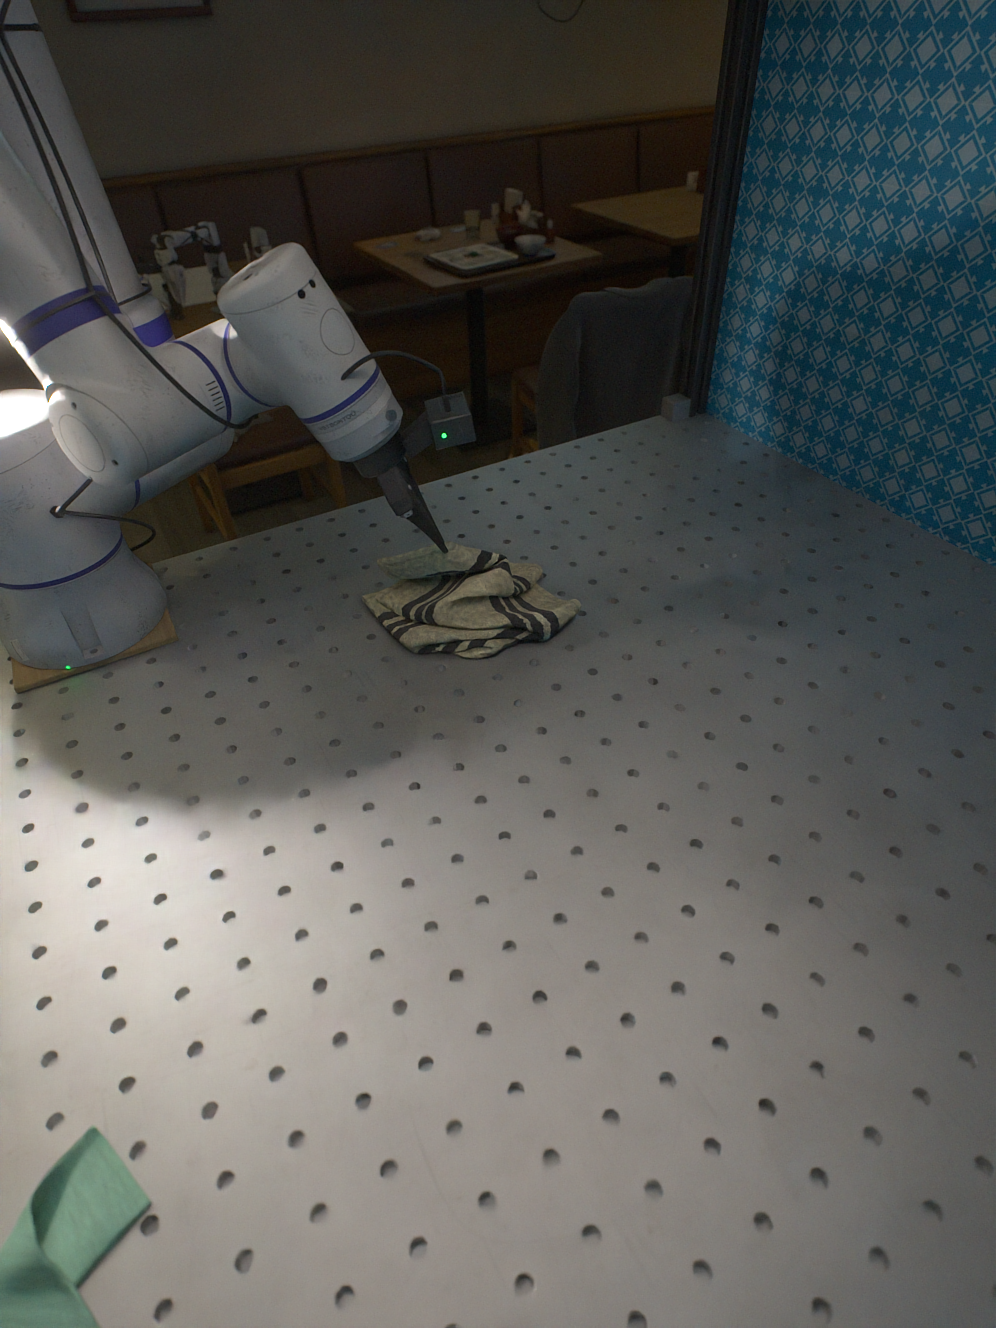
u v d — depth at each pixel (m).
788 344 1.218
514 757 0.813
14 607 0.896
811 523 1.142
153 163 3.058
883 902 0.672
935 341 1.007
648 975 0.630
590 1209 0.511
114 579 0.929
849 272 1.083
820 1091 0.560
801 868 0.700
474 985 0.628
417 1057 0.587
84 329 0.676
